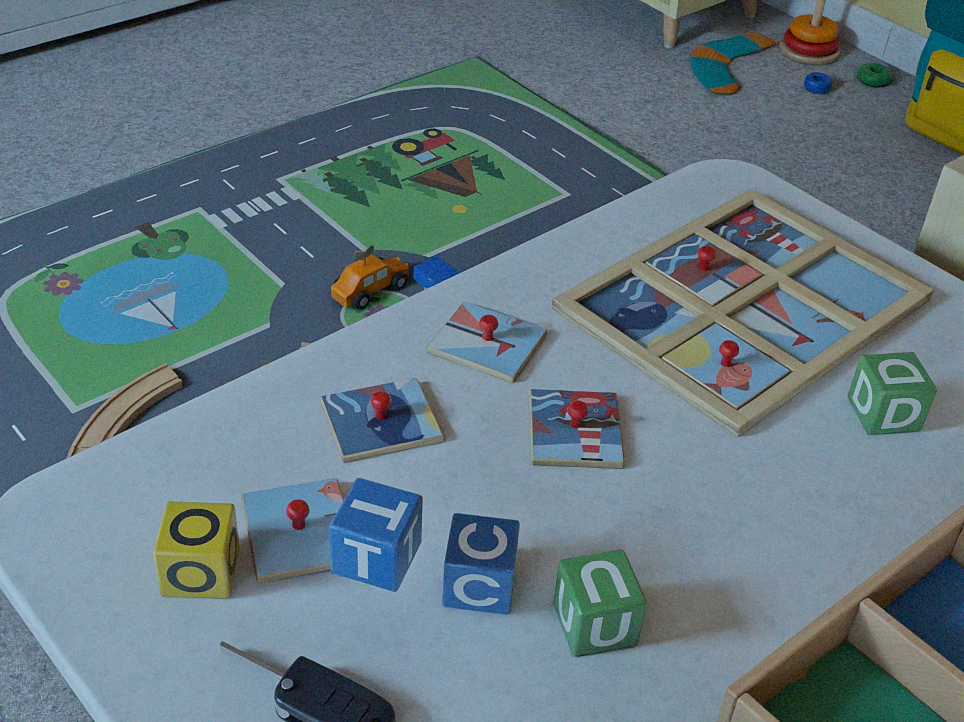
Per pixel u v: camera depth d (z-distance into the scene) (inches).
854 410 34.75
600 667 27.91
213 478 31.56
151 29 89.22
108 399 59.66
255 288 67.37
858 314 37.75
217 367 62.47
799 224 40.78
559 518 31.16
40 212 71.52
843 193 77.93
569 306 36.92
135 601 28.60
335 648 27.92
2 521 30.16
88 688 26.85
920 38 88.73
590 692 27.41
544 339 36.34
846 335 36.59
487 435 33.23
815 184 78.54
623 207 41.69
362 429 32.81
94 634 27.87
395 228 72.22
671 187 42.75
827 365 35.55
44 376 61.32
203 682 27.09
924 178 79.73
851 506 32.01
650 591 29.59
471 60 87.87
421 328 36.42
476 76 86.19
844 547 30.95
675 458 32.96
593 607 27.18
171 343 63.65
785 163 80.23
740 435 33.75
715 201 42.24
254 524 30.17
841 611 27.47
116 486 31.19
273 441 32.65
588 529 30.94
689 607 29.30
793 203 42.40
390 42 89.73
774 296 38.20
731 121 83.87
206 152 77.17
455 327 36.15
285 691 26.29
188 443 32.43
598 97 85.37
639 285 38.26
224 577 28.23
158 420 33.01
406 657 27.84
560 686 27.48
